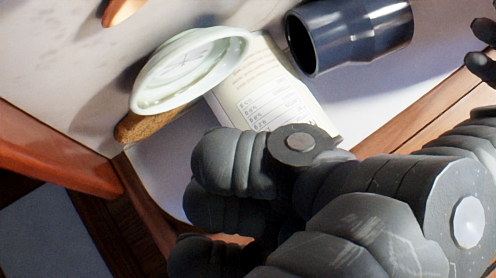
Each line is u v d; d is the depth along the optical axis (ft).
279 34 1.490
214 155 0.315
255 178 0.313
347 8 1.319
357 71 1.670
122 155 1.436
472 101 1.747
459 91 1.755
